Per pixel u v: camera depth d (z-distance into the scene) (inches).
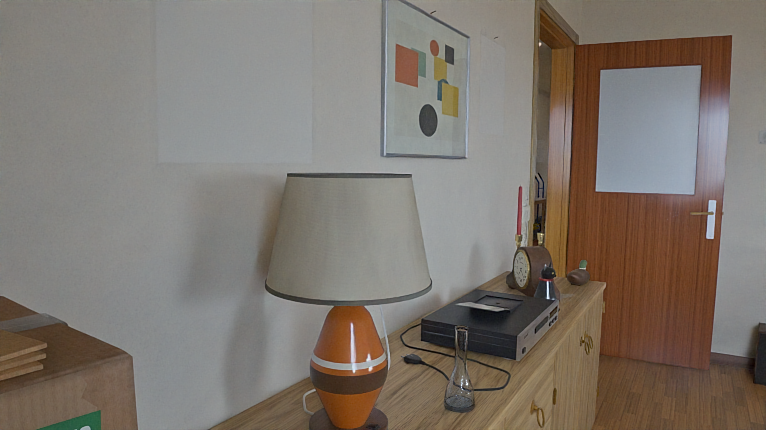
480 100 81.24
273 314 43.85
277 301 44.18
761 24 122.54
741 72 125.68
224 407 39.68
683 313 129.72
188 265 36.12
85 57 29.03
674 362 131.49
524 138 102.59
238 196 39.72
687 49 124.44
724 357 132.00
